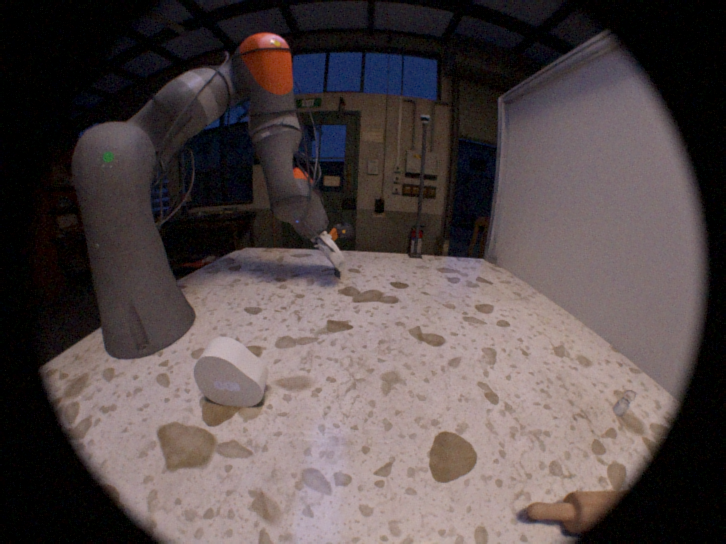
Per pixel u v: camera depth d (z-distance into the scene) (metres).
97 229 0.197
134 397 0.194
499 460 0.177
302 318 0.478
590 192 0.422
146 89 1.847
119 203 0.213
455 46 1.604
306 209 0.537
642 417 0.153
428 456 0.197
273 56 0.326
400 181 2.549
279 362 0.339
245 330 0.412
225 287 0.596
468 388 0.297
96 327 1.178
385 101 2.203
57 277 1.423
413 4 1.247
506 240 0.900
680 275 0.180
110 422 0.142
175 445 0.159
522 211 0.772
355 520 0.128
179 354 0.308
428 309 0.545
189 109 0.282
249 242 2.797
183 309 0.380
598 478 0.111
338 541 0.107
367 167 2.492
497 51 1.577
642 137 0.225
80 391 0.154
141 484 0.100
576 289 0.490
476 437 0.214
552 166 0.568
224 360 0.212
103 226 0.202
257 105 0.394
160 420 0.181
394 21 1.630
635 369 0.248
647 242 0.258
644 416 0.152
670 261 0.203
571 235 0.514
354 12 1.500
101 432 0.124
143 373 0.241
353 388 0.302
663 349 0.199
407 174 2.518
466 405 0.266
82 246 1.853
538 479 0.140
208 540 0.081
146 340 0.292
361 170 2.505
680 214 0.174
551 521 0.093
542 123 0.571
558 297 0.567
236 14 1.193
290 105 0.437
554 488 0.124
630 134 0.254
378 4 1.362
